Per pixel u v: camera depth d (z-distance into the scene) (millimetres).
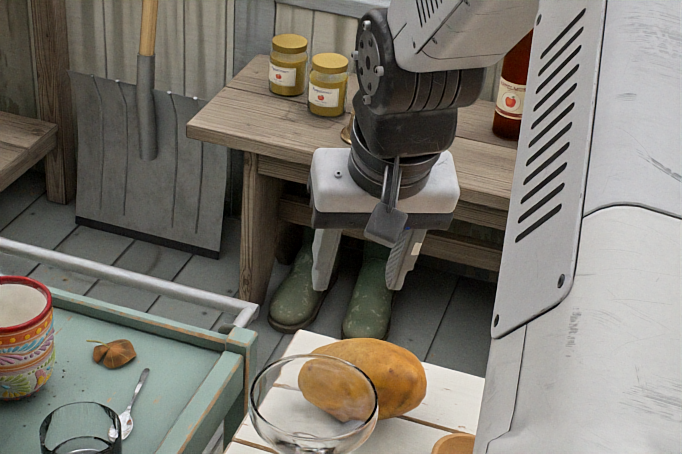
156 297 2331
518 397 318
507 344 339
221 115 2082
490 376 345
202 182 2408
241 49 2370
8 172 2345
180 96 2285
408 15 677
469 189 1920
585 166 318
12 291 1088
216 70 2422
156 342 1179
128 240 2502
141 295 2333
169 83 2479
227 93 2162
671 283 300
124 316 1189
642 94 320
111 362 1135
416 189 827
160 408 1094
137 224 2496
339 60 2073
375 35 727
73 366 1137
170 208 2455
